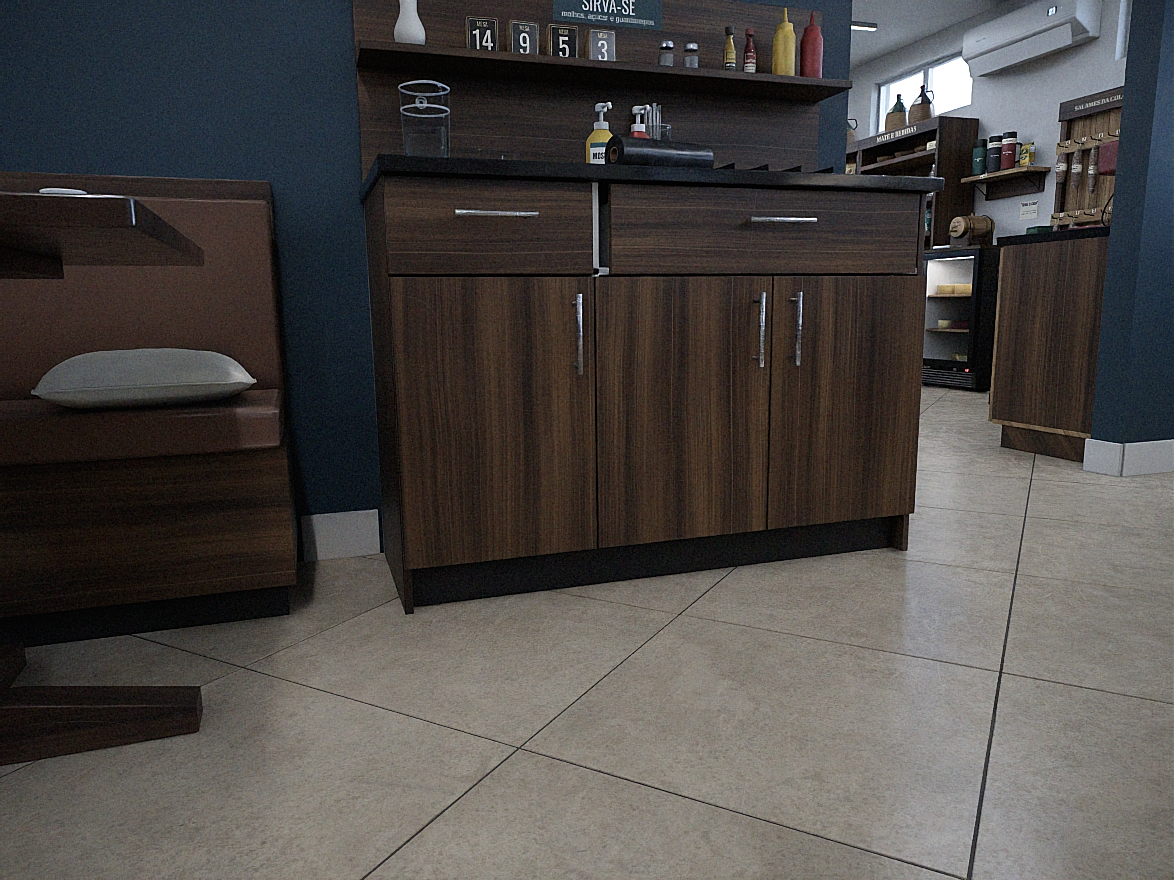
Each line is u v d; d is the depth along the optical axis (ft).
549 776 3.748
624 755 3.912
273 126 6.419
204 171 6.317
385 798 3.599
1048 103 18.783
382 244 5.483
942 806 3.491
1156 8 9.102
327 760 3.909
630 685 4.630
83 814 3.526
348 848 3.272
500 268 5.507
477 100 6.811
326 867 3.163
